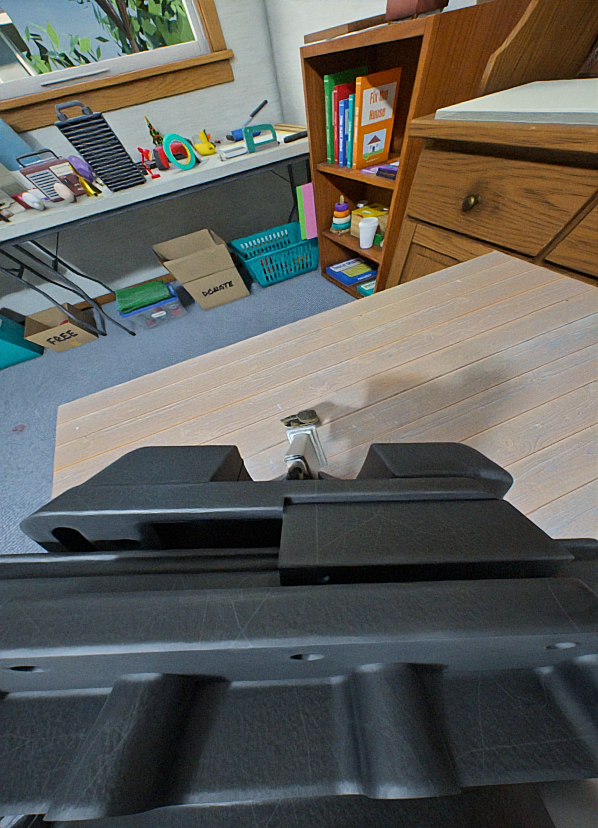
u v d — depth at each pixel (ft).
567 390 0.859
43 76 3.090
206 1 3.013
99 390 4.191
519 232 1.482
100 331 4.999
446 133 1.406
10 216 2.975
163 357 4.463
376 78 2.185
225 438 0.934
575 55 1.508
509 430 0.807
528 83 1.540
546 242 1.406
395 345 1.089
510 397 0.873
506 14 1.561
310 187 3.427
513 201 1.412
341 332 1.185
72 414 1.114
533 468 0.732
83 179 2.906
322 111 2.706
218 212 5.168
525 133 1.152
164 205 4.684
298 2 2.846
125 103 3.441
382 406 0.922
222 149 3.582
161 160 3.243
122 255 5.149
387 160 2.842
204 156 3.506
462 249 1.845
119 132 3.670
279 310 4.806
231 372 1.130
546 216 1.335
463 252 1.853
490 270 1.305
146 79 3.337
